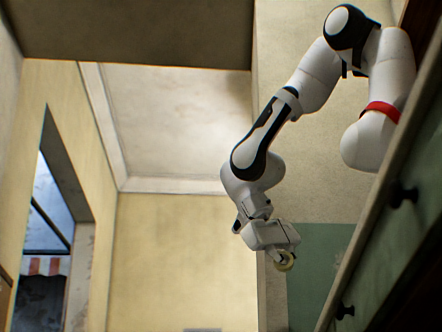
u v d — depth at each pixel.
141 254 5.078
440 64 0.541
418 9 1.365
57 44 2.395
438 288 0.697
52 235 5.030
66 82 3.622
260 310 1.946
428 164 0.593
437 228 0.585
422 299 0.727
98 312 4.491
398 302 0.770
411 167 0.647
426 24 1.407
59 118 3.466
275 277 1.695
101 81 4.176
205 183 5.377
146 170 5.223
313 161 1.889
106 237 4.804
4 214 2.600
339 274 0.990
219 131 4.793
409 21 1.396
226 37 2.418
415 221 0.634
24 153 2.862
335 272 1.729
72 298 4.169
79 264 4.285
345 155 1.200
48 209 5.127
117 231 5.136
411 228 0.648
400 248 0.690
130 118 4.579
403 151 0.662
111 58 2.482
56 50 2.423
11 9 2.228
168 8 2.270
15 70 2.347
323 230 1.784
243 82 4.299
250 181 1.439
